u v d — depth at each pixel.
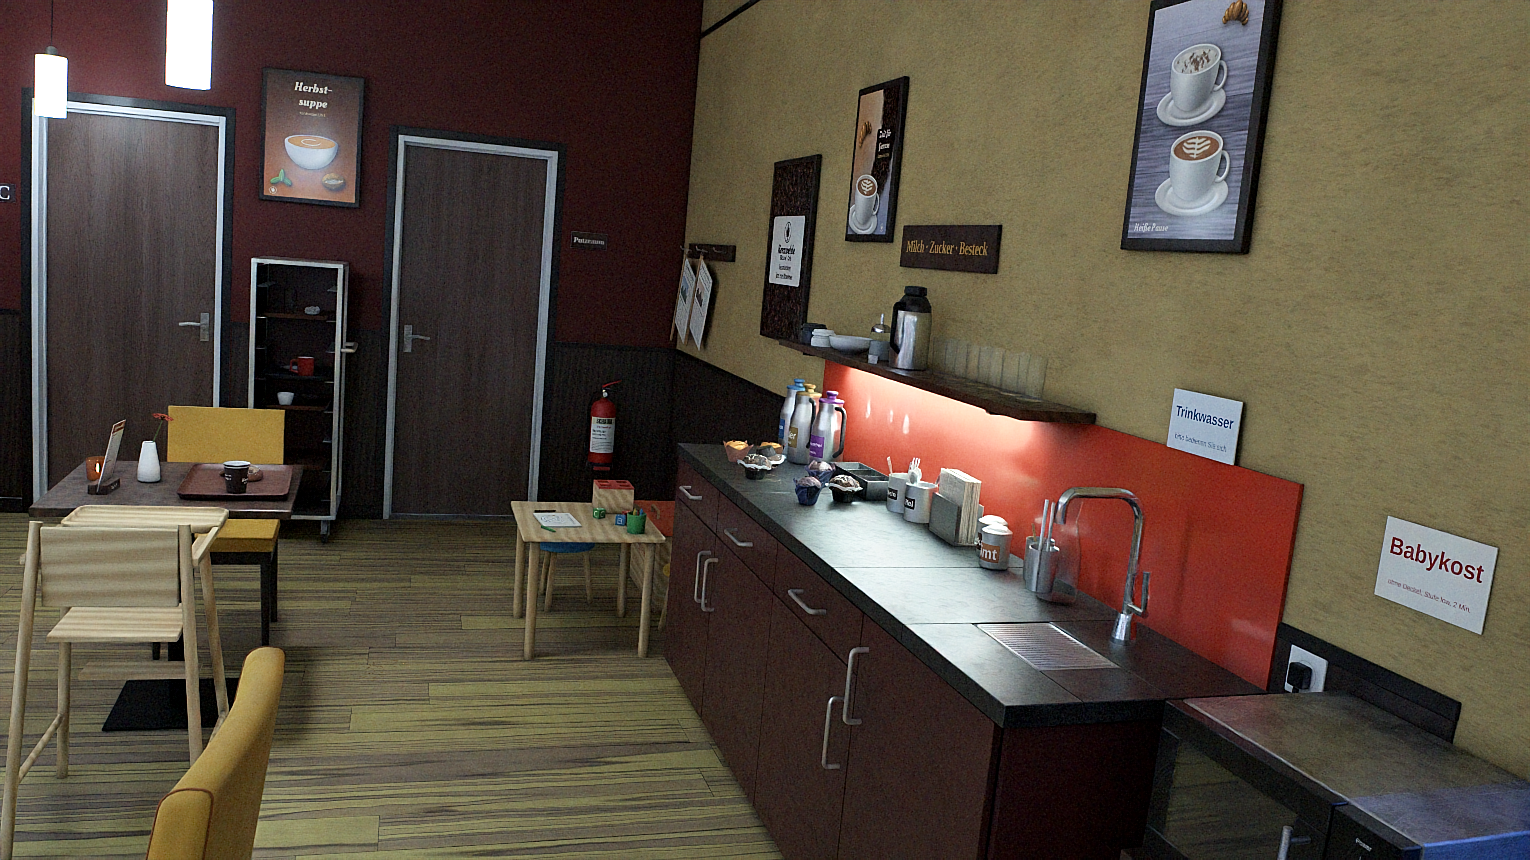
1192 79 2.251
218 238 5.786
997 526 2.711
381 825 3.044
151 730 3.462
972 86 3.202
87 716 3.510
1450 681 1.661
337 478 5.996
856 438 3.900
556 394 6.438
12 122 5.417
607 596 5.256
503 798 3.261
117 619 2.858
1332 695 1.807
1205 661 2.150
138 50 5.529
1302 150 1.989
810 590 2.734
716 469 3.668
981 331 3.101
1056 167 2.766
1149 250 2.388
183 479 3.523
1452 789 1.474
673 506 5.524
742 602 3.267
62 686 3.024
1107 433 2.507
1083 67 2.666
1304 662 1.930
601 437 6.390
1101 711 1.898
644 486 6.683
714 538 3.583
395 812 3.121
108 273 5.754
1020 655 2.099
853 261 4.018
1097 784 1.935
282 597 4.817
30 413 5.654
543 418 6.439
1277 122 2.050
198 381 5.971
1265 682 2.013
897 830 2.212
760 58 5.207
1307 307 1.967
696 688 3.726
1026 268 2.886
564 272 6.339
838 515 3.148
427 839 2.997
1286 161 2.026
